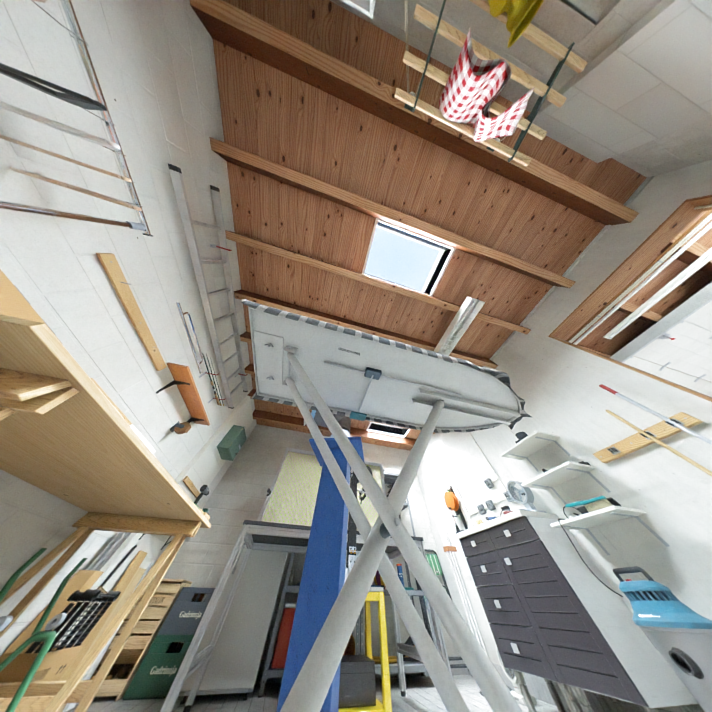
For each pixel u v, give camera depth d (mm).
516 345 2176
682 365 2217
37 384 387
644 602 880
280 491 2202
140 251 1006
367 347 536
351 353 549
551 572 1184
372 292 1983
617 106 1024
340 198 1406
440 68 1154
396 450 3885
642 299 1989
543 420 1730
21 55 575
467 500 2323
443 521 2623
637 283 1713
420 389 624
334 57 1046
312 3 1035
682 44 760
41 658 596
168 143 1014
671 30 737
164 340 1266
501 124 884
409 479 351
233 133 1325
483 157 1314
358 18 1059
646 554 1073
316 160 1400
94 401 465
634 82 912
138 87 846
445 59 1121
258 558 1736
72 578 1053
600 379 1427
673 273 1832
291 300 2048
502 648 1336
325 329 503
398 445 3857
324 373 598
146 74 862
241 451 2985
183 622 1481
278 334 514
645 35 768
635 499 1151
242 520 2299
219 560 1982
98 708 1110
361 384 626
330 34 1090
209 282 1532
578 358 1588
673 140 1142
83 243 796
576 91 1019
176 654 1369
